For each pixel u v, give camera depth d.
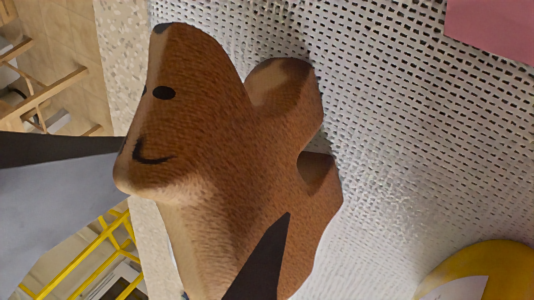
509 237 0.160
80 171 0.121
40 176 0.110
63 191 0.121
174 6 0.187
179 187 0.120
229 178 0.132
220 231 0.135
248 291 0.103
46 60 2.263
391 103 0.156
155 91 0.120
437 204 0.173
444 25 0.126
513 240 0.161
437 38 0.134
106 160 0.128
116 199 0.144
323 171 0.180
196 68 0.122
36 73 2.422
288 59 0.166
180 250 0.140
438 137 0.154
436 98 0.145
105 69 0.246
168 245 0.341
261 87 0.161
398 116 0.158
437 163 0.160
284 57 0.169
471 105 0.140
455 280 0.156
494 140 0.143
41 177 0.111
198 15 0.183
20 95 2.677
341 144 0.181
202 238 0.134
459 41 0.130
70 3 1.842
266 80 0.163
